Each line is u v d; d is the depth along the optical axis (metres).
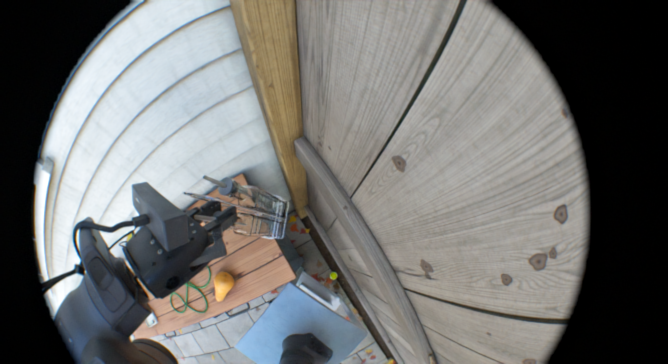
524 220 0.050
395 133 0.165
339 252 1.034
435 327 0.256
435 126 0.109
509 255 0.071
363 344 1.165
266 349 0.527
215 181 0.212
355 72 0.150
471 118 0.070
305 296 0.592
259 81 0.234
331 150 0.360
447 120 0.093
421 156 0.148
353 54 0.128
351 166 0.318
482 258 0.110
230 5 0.080
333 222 0.778
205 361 1.053
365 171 0.280
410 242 0.251
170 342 1.067
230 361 1.087
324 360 0.460
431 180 0.151
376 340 1.203
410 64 0.085
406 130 0.146
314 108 0.307
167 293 0.116
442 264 0.186
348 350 0.526
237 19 0.108
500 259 0.083
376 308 0.833
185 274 0.136
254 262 0.505
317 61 0.189
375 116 0.177
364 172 0.285
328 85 0.214
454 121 0.087
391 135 0.179
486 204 0.091
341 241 0.796
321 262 1.369
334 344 0.536
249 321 1.225
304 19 0.123
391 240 0.315
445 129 0.101
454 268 0.162
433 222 0.177
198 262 0.155
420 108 0.112
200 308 0.456
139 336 0.367
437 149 0.122
